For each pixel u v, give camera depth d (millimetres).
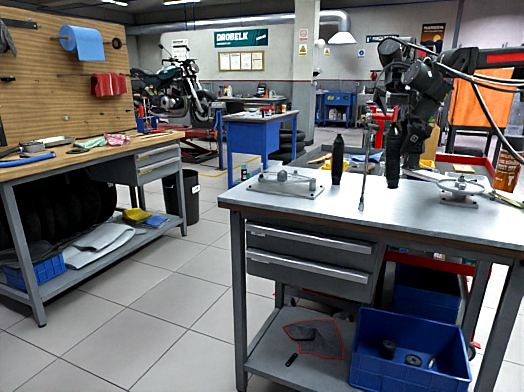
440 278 1984
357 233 1047
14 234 1699
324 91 9650
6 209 1658
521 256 846
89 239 2414
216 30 6983
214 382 1555
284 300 1978
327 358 1461
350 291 1113
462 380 1141
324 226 1087
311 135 6937
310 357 1470
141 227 2741
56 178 2559
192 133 5298
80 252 2294
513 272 891
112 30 2574
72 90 2357
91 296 2171
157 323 1934
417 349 1485
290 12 9362
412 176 1486
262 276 1245
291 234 1110
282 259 1156
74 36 2145
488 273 1436
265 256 1180
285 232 1118
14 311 2026
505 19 7523
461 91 4316
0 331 1864
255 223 1182
